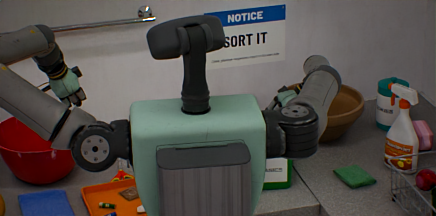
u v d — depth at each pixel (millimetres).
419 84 3405
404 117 2816
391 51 3318
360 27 3246
